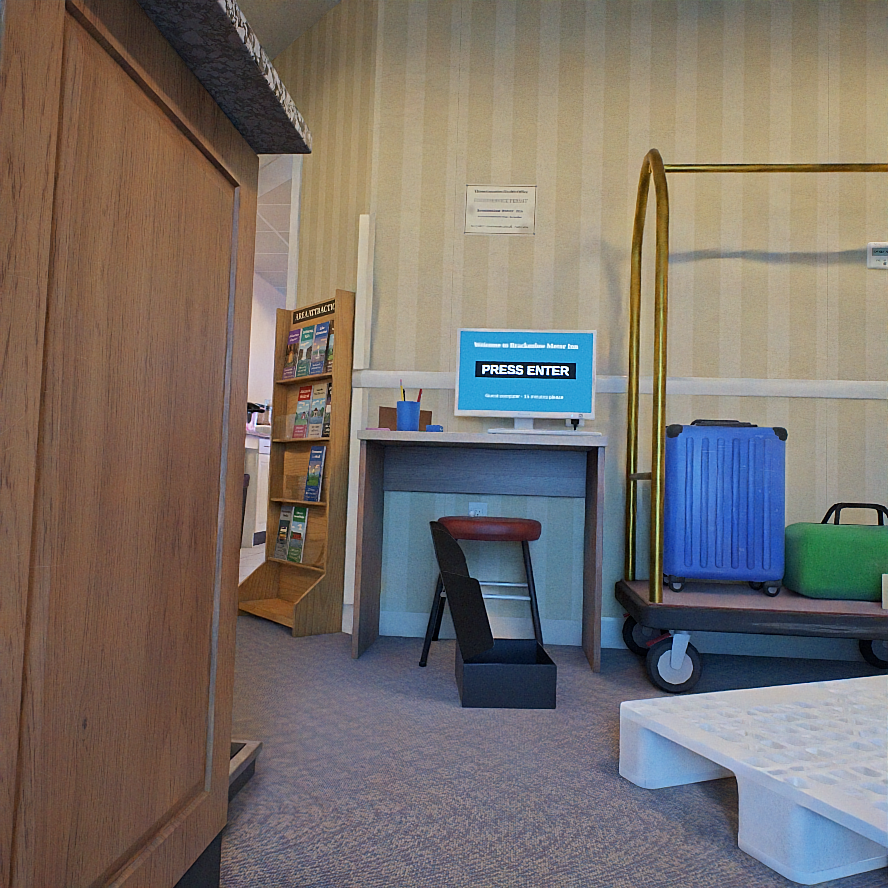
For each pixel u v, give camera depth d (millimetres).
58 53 598
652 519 2172
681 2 2859
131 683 744
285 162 3594
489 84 2906
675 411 2772
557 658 2541
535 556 2785
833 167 2418
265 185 3890
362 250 2908
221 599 970
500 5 2920
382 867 1141
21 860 585
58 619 620
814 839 1137
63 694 630
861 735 1426
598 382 2785
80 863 663
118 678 719
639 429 2779
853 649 2658
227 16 751
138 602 754
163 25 768
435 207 2896
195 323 869
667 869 1163
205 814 938
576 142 2863
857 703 1614
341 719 1828
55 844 625
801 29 2814
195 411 876
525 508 2798
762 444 2352
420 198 2903
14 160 550
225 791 1003
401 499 2841
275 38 3488
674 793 1453
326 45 3264
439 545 1964
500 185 2876
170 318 806
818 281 2754
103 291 674
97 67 654
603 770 1558
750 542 2334
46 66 583
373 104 2946
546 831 1277
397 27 2952
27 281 568
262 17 3330
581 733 1785
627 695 2121
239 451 1018
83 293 643
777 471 2343
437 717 1868
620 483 2774
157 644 797
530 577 2403
